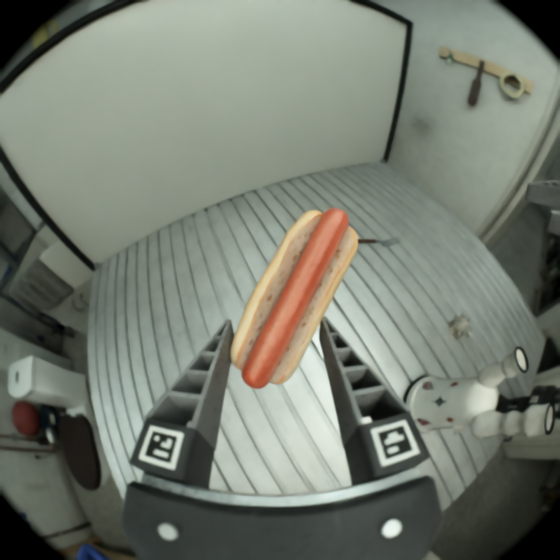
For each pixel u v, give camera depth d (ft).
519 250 4.728
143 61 0.636
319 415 1.058
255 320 0.396
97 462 1.301
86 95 0.564
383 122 2.079
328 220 0.392
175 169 1.616
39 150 0.563
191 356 1.289
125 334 1.374
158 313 1.476
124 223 1.717
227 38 0.766
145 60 0.638
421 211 2.036
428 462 0.753
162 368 1.271
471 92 1.075
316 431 1.003
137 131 1.114
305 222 0.399
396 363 1.186
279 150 1.984
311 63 1.191
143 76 0.748
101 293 1.616
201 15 0.488
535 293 3.596
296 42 0.955
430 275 1.539
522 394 0.772
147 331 1.391
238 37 0.788
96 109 0.722
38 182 0.736
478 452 0.657
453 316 1.312
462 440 0.784
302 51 1.054
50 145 0.624
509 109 0.764
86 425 1.567
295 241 0.413
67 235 1.320
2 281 1.381
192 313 1.469
